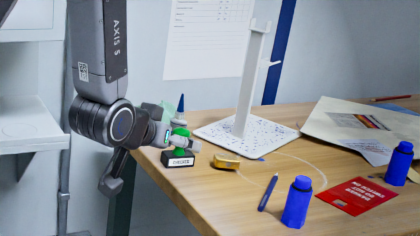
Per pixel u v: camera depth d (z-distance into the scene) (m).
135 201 1.267
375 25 1.280
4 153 0.840
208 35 1.142
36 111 0.985
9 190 1.145
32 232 1.209
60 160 1.154
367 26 1.273
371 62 1.325
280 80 1.256
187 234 1.366
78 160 1.169
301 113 1.134
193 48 1.143
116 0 0.509
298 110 1.151
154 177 0.871
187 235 1.367
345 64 1.300
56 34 0.811
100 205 1.239
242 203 0.767
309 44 1.239
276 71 1.239
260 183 0.827
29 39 0.801
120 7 0.517
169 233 1.345
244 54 1.191
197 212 0.742
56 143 0.862
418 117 1.148
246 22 1.159
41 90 1.073
